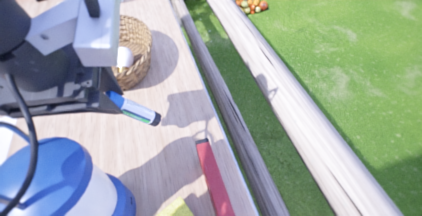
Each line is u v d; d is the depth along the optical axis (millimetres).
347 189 327
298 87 463
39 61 194
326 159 358
